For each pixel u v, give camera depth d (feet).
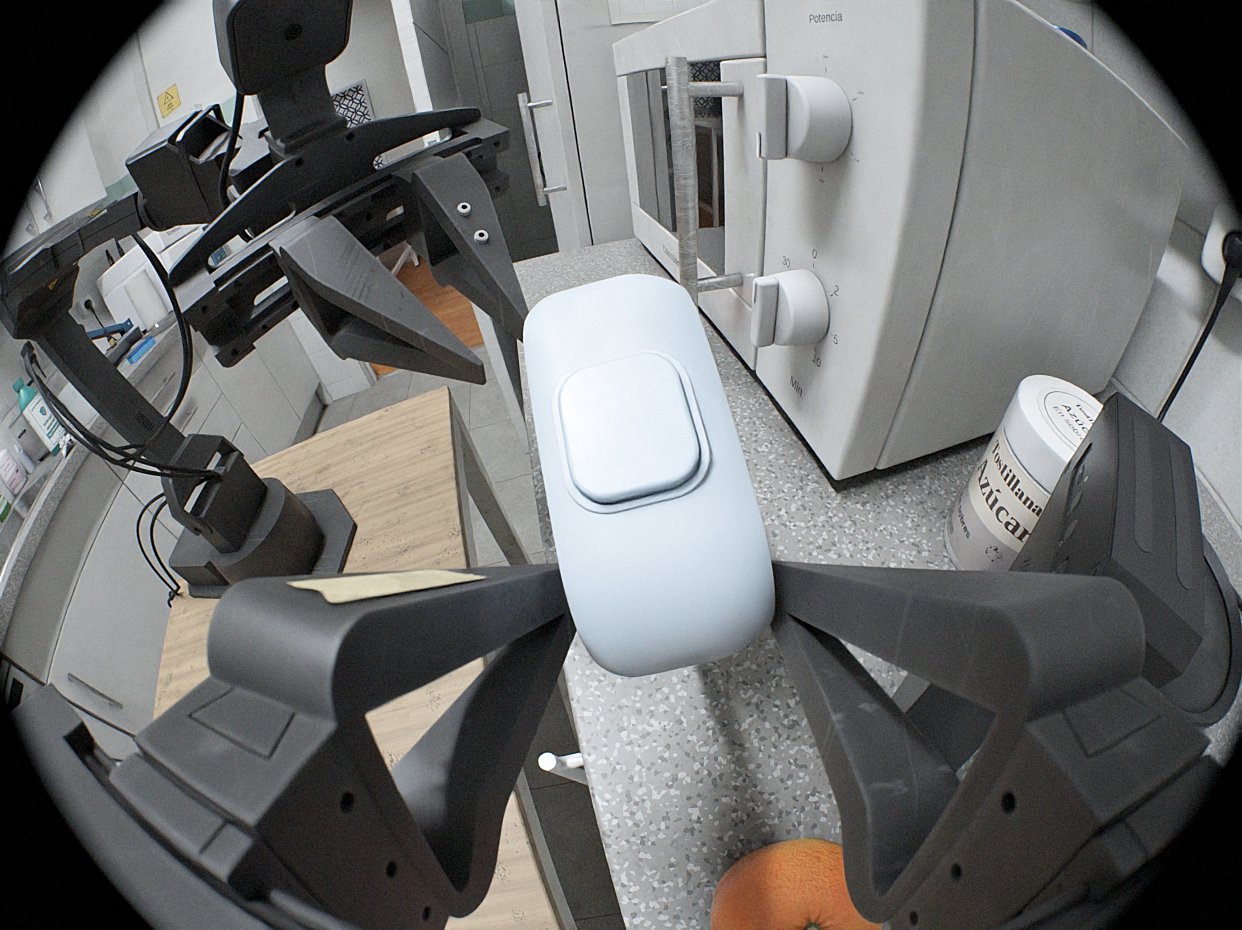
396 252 11.148
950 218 0.437
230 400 4.063
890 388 0.643
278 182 0.362
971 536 0.632
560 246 3.257
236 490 1.171
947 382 0.664
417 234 0.504
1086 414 0.467
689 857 0.459
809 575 0.242
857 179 0.478
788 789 0.505
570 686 0.646
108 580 1.927
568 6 1.130
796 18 0.409
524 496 4.911
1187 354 0.656
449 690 1.095
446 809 0.164
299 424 5.623
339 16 0.264
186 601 1.321
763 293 0.663
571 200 1.789
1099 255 0.510
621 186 1.770
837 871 0.322
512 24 3.676
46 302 0.474
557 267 1.736
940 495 0.800
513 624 0.212
